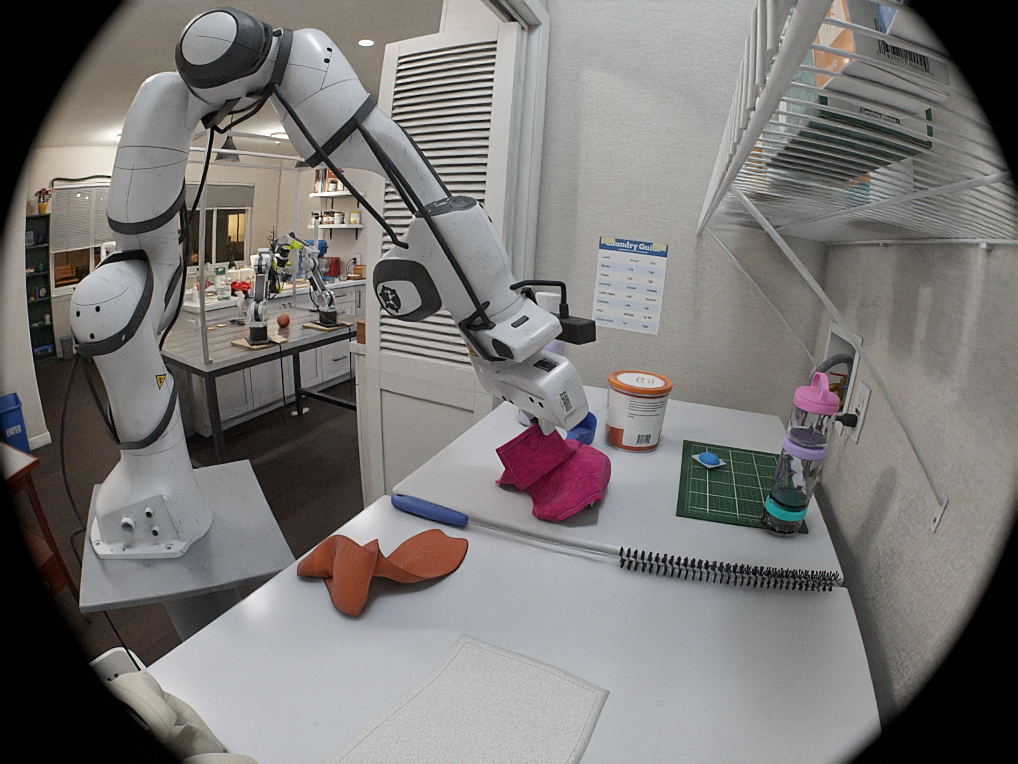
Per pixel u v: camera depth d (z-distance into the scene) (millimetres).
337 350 3875
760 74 100
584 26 1189
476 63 1182
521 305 534
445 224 473
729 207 768
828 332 1032
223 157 2741
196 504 532
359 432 1904
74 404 2706
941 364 455
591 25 1180
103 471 1970
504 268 514
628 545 575
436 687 337
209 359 1700
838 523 741
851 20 119
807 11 54
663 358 1333
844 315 924
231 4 1653
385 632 398
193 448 2517
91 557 394
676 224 1241
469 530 594
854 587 575
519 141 1267
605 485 661
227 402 2779
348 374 4198
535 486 681
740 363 1252
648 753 266
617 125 1235
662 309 1306
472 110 1219
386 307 557
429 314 546
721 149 302
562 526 617
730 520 621
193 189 5532
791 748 236
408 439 1538
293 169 2822
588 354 1413
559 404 514
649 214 1262
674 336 1309
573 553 557
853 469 734
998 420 296
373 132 493
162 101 371
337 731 268
